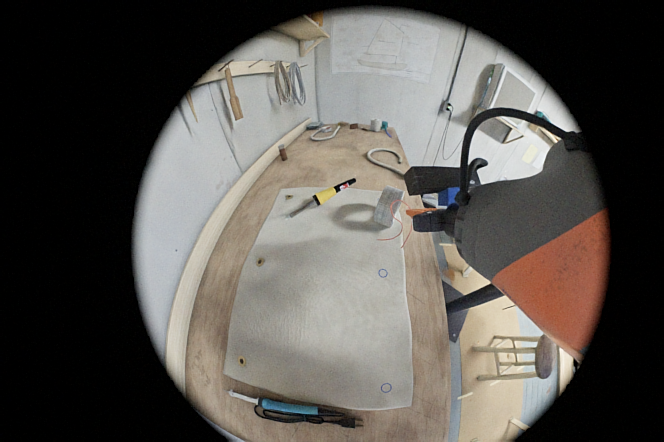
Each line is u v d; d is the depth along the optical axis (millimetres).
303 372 222
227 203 385
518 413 465
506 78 455
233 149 360
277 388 191
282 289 310
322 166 592
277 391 187
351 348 262
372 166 614
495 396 660
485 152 1324
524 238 62
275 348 239
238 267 322
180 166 166
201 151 223
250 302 281
